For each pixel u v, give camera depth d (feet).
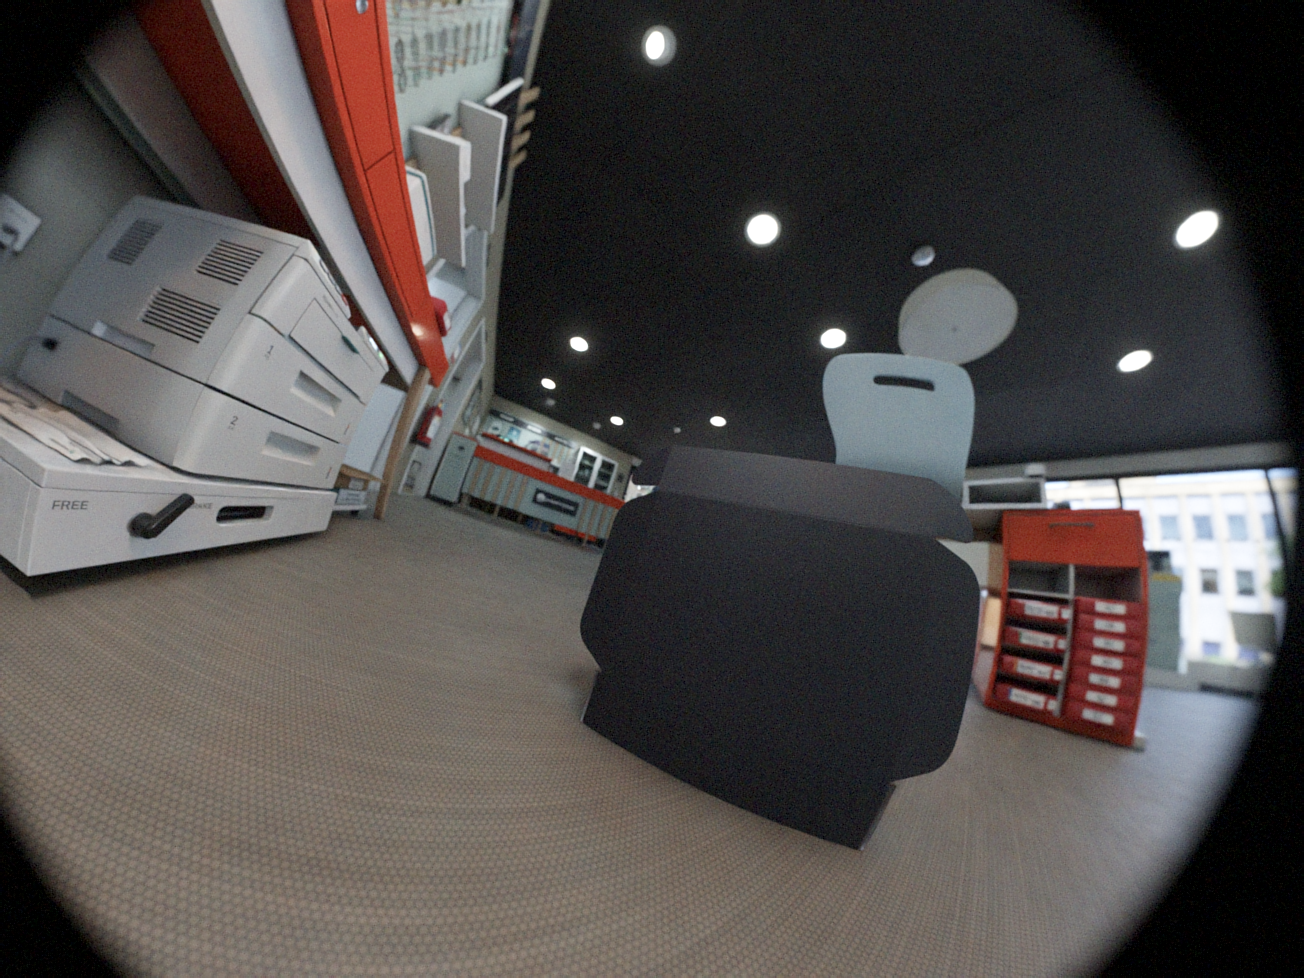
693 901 0.269
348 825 0.241
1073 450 3.398
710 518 0.953
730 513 0.925
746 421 12.018
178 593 0.391
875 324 4.981
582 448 18.907
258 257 0.570
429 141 1.624
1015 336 2.832
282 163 0.412
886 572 0.613
